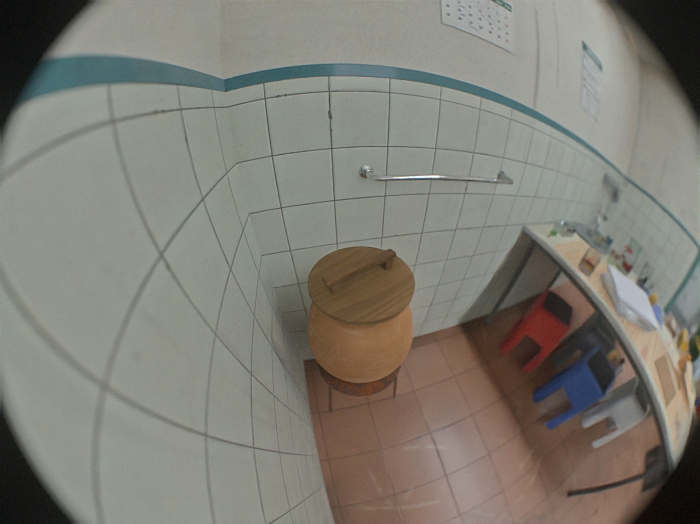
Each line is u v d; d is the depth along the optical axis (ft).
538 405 2.683
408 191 2.064
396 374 2.321
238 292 1.342
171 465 0.306
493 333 4.073
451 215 2.373
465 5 0.741
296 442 1.727
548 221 2.873
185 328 0.666
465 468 2.176
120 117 0.275
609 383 1.466
